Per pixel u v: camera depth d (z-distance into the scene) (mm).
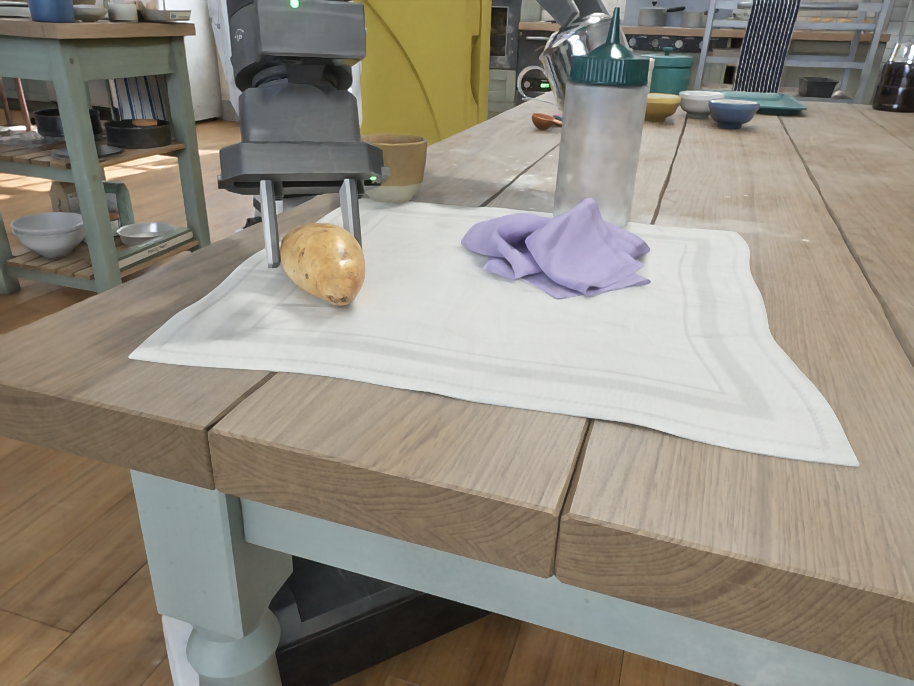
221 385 391
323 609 1029
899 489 325
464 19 2402
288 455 340
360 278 478
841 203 818
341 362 417
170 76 2513
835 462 341
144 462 376
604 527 297
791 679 388
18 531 1438
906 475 336
